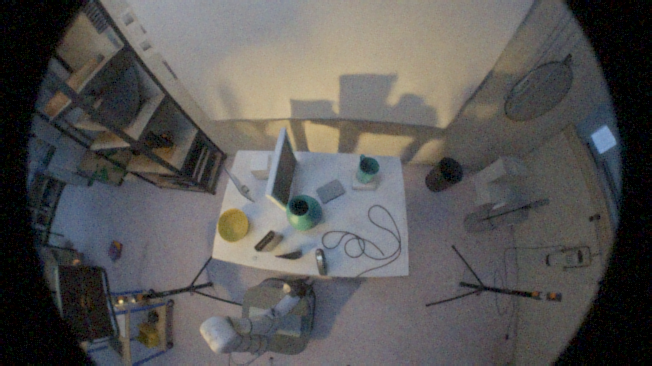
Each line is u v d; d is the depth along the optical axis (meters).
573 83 0.374
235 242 0.661
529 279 0.882
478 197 1.360
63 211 1.394
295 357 0.943
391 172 0.777
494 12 0.289
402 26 0.447
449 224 1.349
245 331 0.440
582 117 0.505
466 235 1.292
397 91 0.728
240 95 0.801
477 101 0.793
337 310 1.114
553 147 0.808
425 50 0.513
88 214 1.406
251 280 1.215
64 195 1.557
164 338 0.807
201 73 0.647
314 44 0.554
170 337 0.914
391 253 0.630
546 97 0.536
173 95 0.888
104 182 1.487
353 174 0.724
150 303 0.932
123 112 0.621
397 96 0.756
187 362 0.823
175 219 1.426
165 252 1.278
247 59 0.608
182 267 1.230
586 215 0.464
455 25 0.388
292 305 0.675
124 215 1.427
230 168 1.651
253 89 0.767
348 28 0.485
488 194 1.206
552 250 0.726
